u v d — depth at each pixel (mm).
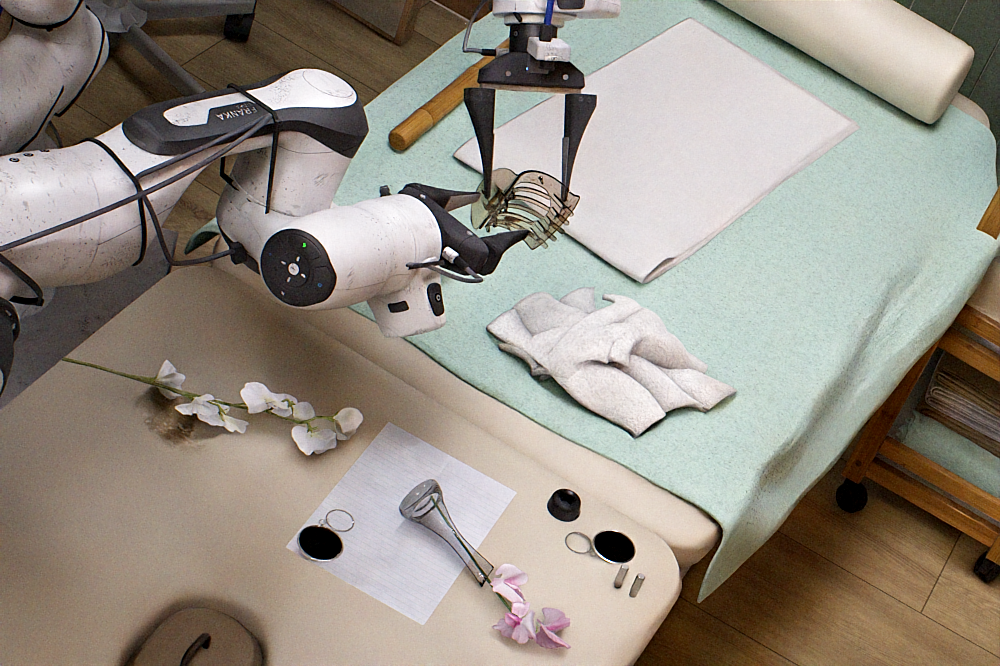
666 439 2210
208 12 3373
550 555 2002
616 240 2412
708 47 2904
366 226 1574
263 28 3547
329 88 1561
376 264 1575
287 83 1544
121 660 1681
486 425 2128
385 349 2139
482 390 2146
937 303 2722
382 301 1671
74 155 1363
